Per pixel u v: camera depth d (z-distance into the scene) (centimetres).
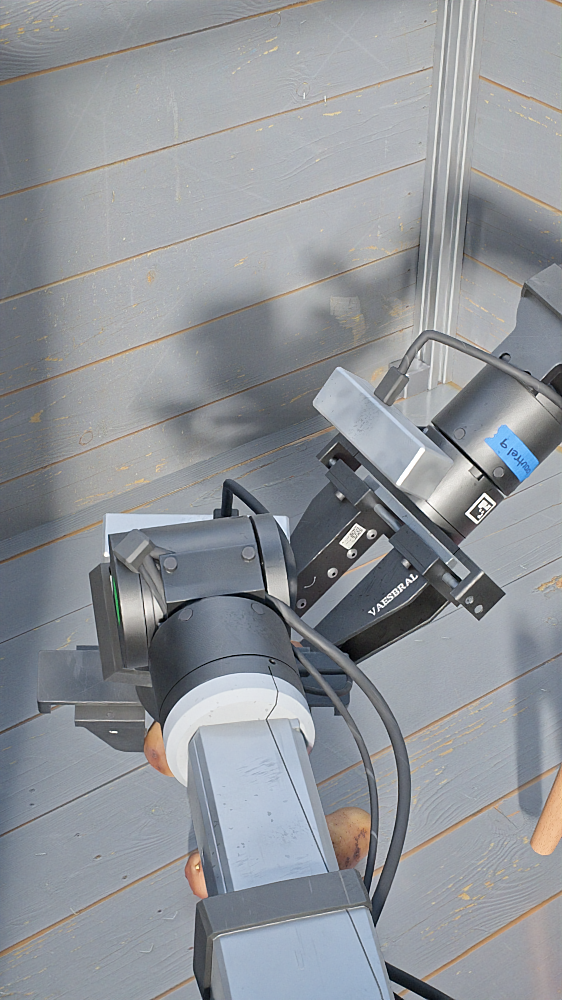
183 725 75.0
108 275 160.7
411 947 129.6
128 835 137.5
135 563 80.5
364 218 176.9
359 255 178.7
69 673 95.2
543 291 103.0
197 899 132.6
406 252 182.6
